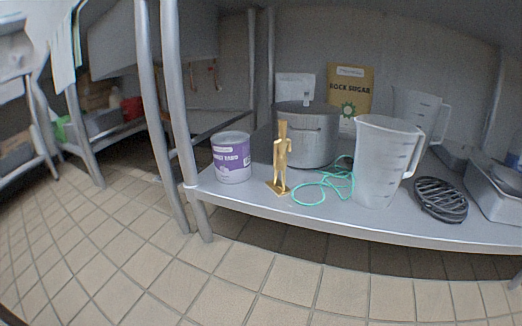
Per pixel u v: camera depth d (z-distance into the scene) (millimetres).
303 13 756
